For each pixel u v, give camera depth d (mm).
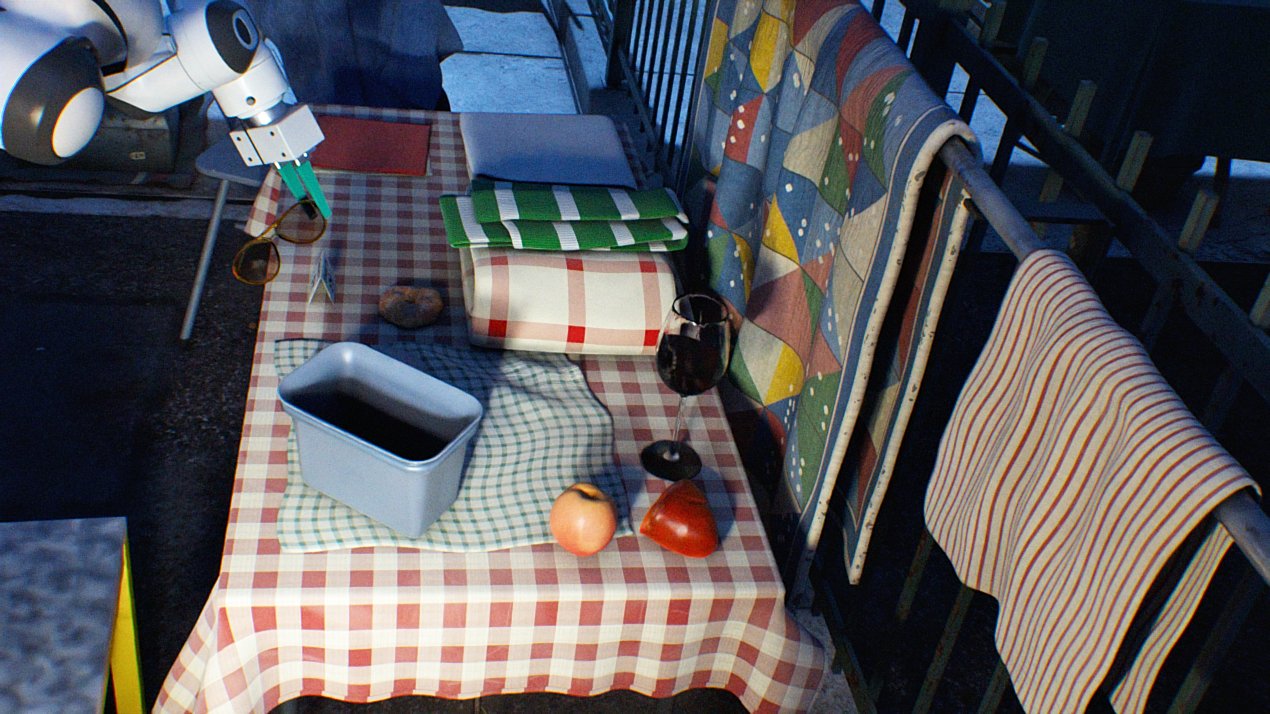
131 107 1479
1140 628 1025
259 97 1576
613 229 1827
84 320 2922
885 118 1414
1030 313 1123
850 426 1501
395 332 1758
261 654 1358
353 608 1354
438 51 2860
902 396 1503
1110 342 1017
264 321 1739
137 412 2680
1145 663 1006
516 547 1440
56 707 1307
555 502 1423
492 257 1762
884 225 1406
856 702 1947
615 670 1459
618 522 1495
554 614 1401
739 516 1534
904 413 1493
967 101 1650
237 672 1331
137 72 1459
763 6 1840
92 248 3174
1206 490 885
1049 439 1092
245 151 1647
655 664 1453
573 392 1695
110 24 1186
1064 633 1053
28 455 2529
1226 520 870
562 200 1865
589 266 1773
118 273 3098
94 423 2633
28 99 1071
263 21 2828
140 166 3504
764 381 1806
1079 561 1026
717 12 2112
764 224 1868
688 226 1865
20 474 2482
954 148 1308
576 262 1774
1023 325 1136
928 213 1452
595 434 1627
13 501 2420
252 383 1623
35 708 1303
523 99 4270
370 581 1368
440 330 1777
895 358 1546
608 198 1891
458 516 1469
